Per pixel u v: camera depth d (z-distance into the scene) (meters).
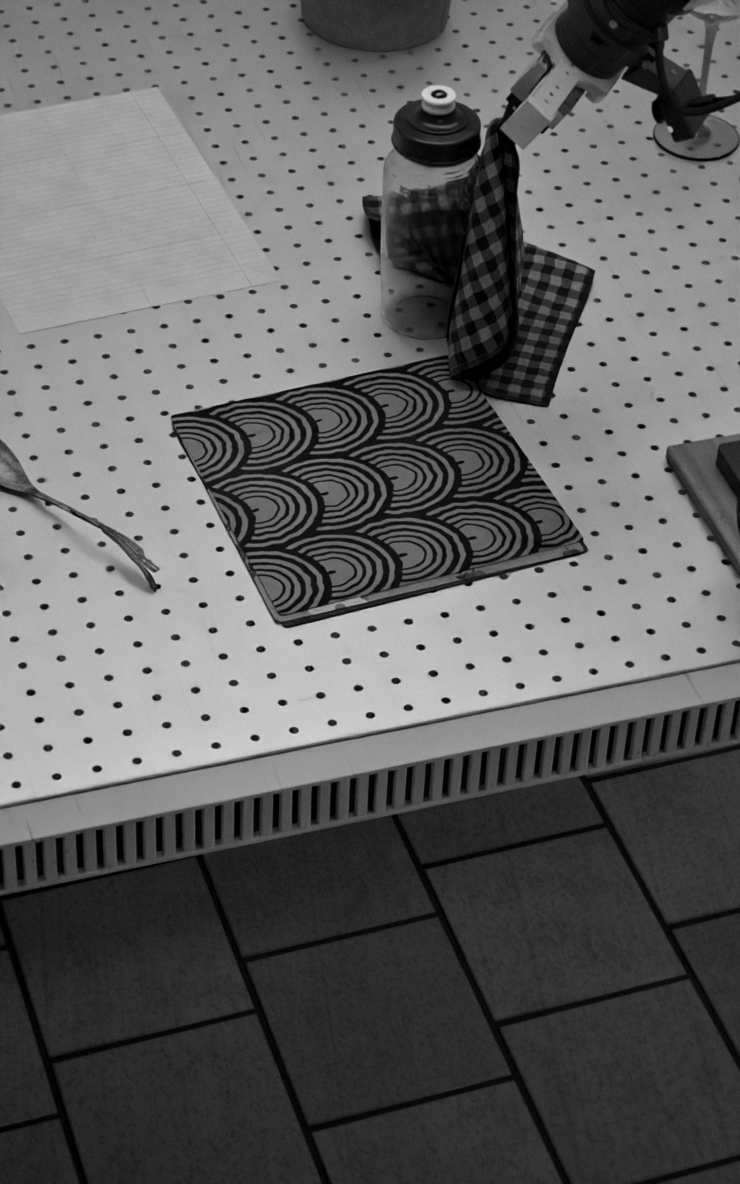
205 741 1.642
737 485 1.819
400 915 2.559
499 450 1.866
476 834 2.643
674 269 2.056
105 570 1.759
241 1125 2.365
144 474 1.836
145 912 2.549
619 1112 2.392
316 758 1.639
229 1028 2.447
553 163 2.157
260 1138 2.355
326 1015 2.463
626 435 1.890
